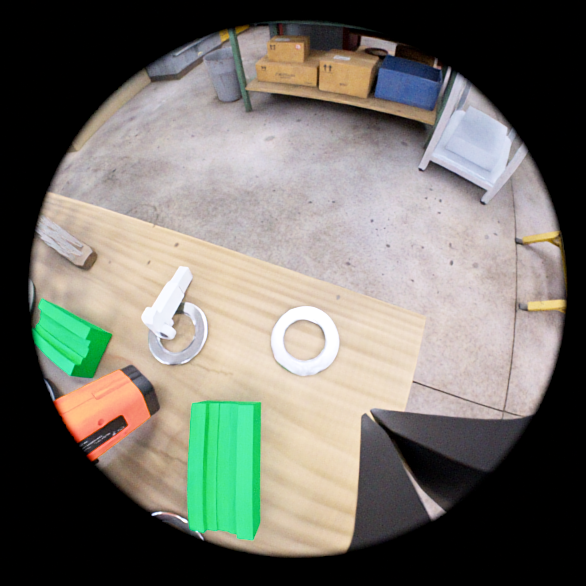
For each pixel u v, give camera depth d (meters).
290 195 1.384
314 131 1.598
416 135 1.549
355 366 0.208
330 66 1.310
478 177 1.208
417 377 0.981
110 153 1.692
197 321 0.227
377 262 1.193
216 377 0.210
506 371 0.957
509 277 1.124
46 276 0.263
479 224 1.251
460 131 1.204
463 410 0.916
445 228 1.249
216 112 1.770
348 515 0.164
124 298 0.245
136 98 2.045
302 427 0.192
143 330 0.230
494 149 1.147
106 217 0.291
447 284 1.129
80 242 0.260
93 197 1.508
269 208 1.356
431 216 1.283
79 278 0.258
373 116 1.645
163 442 0.190
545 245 1.183
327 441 0.187
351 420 0.192
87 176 1.612
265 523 0.164
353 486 0.172
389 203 1.328
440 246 1.209
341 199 1.354
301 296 0.235
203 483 0.154
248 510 0.145
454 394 0.943
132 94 2.053
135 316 0.236
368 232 1.262
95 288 0.251
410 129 1.576
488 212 1.280
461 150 1.227
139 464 0.183
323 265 1.202
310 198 1.368
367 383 0.202
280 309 0.231
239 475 0.155
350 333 0.219
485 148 1.148
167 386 0.209
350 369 0.207
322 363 0.206
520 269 1.136
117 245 0.272
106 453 0.186
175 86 2.039
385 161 1.456
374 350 0.212
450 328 1.049
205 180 1.473
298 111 1.704
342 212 1.319
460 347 1.015
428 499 0.795
